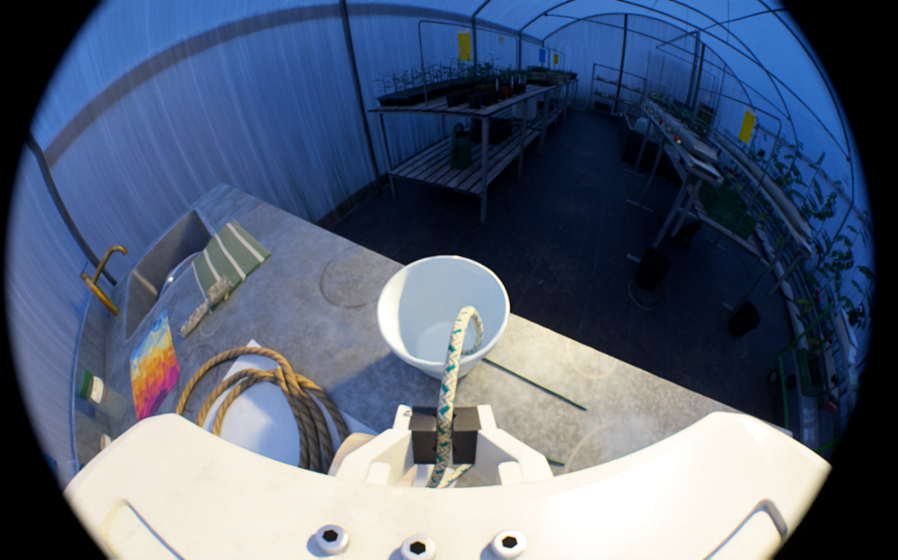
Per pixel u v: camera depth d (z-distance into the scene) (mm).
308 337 270
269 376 219
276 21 738
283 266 357
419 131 2312
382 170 2130
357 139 1745
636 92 3763
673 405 170
